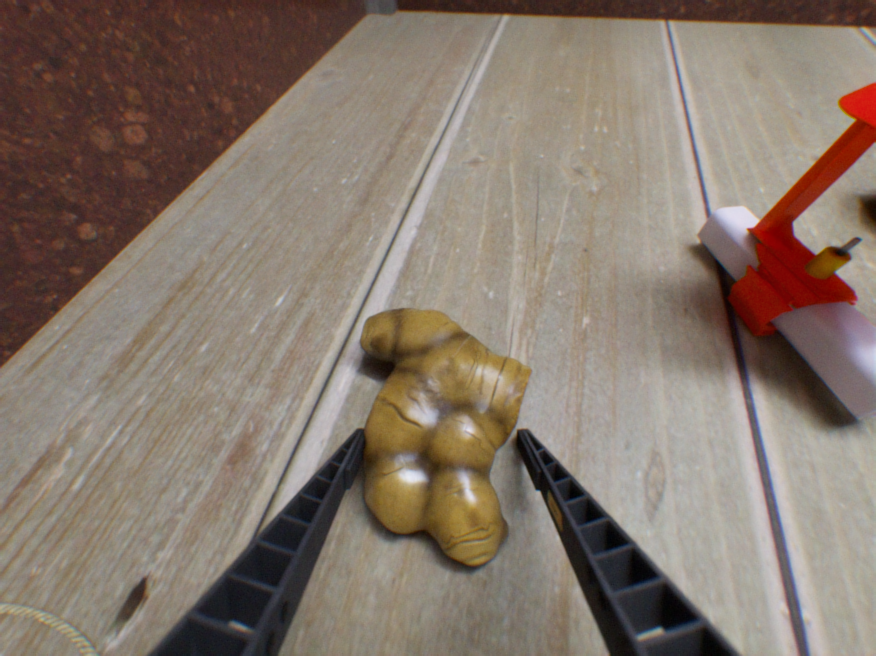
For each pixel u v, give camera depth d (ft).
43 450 0.551
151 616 0.430
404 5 1.575
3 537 0.486
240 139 1.042
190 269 0.754
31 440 0.561
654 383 0.561
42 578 0.457
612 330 0.619
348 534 0.467
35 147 0.625
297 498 0.355
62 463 0.538
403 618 0.417
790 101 1.006
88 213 0.722
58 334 0.676
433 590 0.430
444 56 1.297
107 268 0.769
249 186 0.910
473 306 0.663
